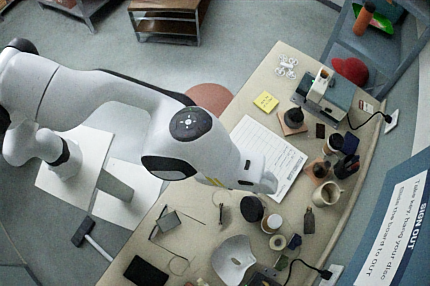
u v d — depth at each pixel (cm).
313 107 94.8
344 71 129.0
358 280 31.8
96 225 150.4
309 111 95.9
